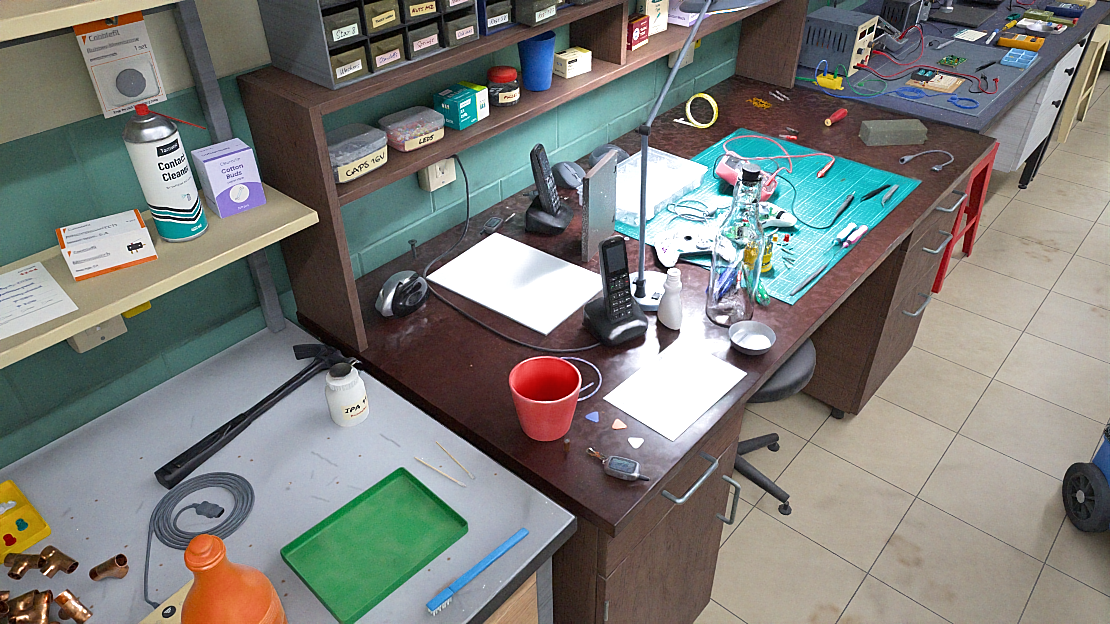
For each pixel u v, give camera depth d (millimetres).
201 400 1295
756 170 1265
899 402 2346
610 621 1305
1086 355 2508
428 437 1222
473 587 1012
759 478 2028
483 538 1072
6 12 773
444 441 1215
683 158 1977
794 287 1525
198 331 1351
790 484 2101
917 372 2451
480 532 1080
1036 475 2122
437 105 1452
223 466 1180
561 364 1221
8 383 1151
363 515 1102
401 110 1497
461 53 1293
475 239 1682
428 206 1651
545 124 1839
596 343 1400
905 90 2288
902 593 1843
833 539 1962
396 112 1490
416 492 1133
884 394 2373
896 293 1991
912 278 2066
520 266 1589
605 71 1683
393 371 1346
